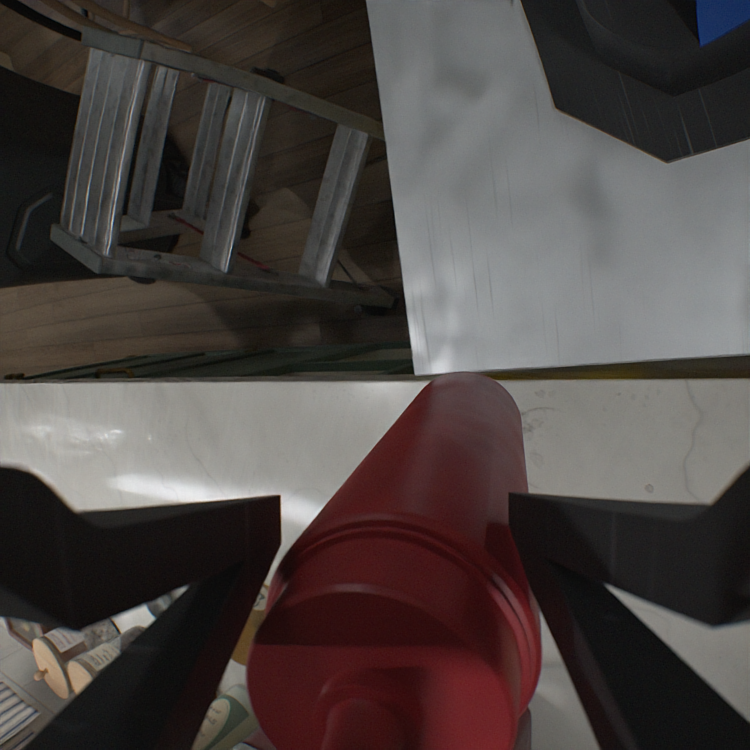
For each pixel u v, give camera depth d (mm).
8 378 1296
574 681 73
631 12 252
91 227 982
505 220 392
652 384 391
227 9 1632
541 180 373
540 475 451
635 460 408
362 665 77
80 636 869
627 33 256
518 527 97
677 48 247
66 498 926
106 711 60
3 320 2907
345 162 1188
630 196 345
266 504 96
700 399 376
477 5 368
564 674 476
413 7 393
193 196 1464
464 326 425
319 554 90
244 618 86
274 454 618
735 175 308
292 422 593
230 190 1070
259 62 1606
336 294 1318
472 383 208
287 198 1652
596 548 67
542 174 372
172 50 839
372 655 77
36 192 1370
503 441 154
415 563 81
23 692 939
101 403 794
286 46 1544
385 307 1514
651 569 55
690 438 384
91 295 2332
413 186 425
